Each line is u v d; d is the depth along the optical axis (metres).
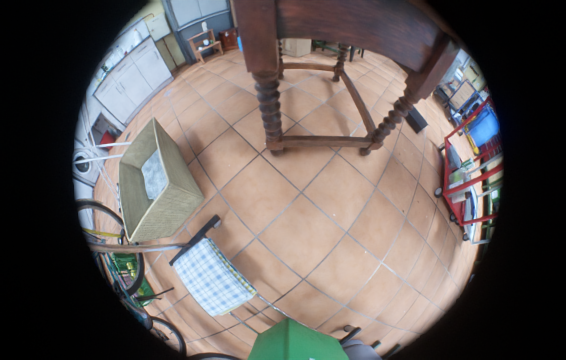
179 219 0.498
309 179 0.654
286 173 0.667
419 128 0.749
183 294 0.363
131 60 0.462
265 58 0.227
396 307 0.305
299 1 0.116
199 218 0.567
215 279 0.333
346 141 0.567
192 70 1.292
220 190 0.632
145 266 0.379
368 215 0.574
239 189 0.634
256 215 0.585
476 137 0.648
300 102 0.874
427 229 0.496
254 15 0.131
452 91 0.868
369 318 0.312
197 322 0.280
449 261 0.329
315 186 0.640
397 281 0.395
